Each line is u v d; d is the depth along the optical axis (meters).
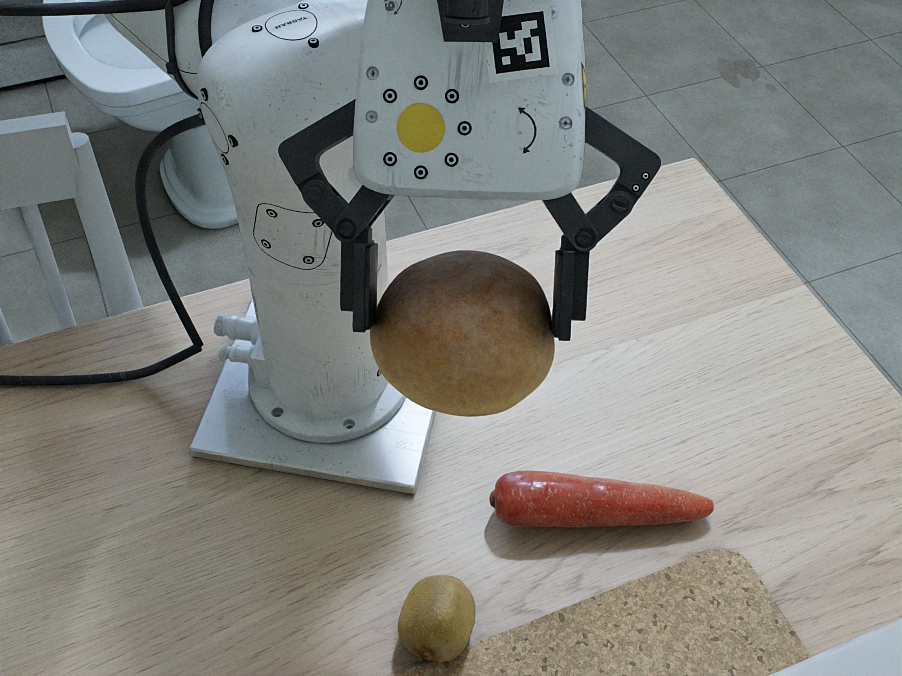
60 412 0.795
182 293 1.878
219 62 0.561
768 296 0.892
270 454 0.761
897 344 1.840
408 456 0.763
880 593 0.713
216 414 0.783
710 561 0.721
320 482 0.760
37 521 0.734
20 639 0.677
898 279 1.944
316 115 0.564
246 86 0.553
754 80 2.341
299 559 0.719
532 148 0.440
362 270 0.457
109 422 0.790
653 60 2.382
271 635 0.683
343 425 0.771
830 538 0.740
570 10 0.433
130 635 0.680
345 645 0.680
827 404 0.818
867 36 2.466
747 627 0.690
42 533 0.728
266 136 0.561
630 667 0.670
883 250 1.994
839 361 0.847
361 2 0.585
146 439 0.781
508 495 0.712
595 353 0.846
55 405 0.799
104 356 0.832
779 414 0.811
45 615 0.688
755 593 0.706
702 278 0.904
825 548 0.735
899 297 1.914
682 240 0.935
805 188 2.106
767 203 2.073
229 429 0.775
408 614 0.656
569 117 0.438
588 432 0.795
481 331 0.455
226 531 0.732
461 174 0.443
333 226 0.457
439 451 0.780
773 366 0.842
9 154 0.841
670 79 2.336
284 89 0.555
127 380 0.813
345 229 0.458
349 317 0.694
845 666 0.225
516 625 0.691
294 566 0.716
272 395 0.784
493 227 0.940
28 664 0.666
